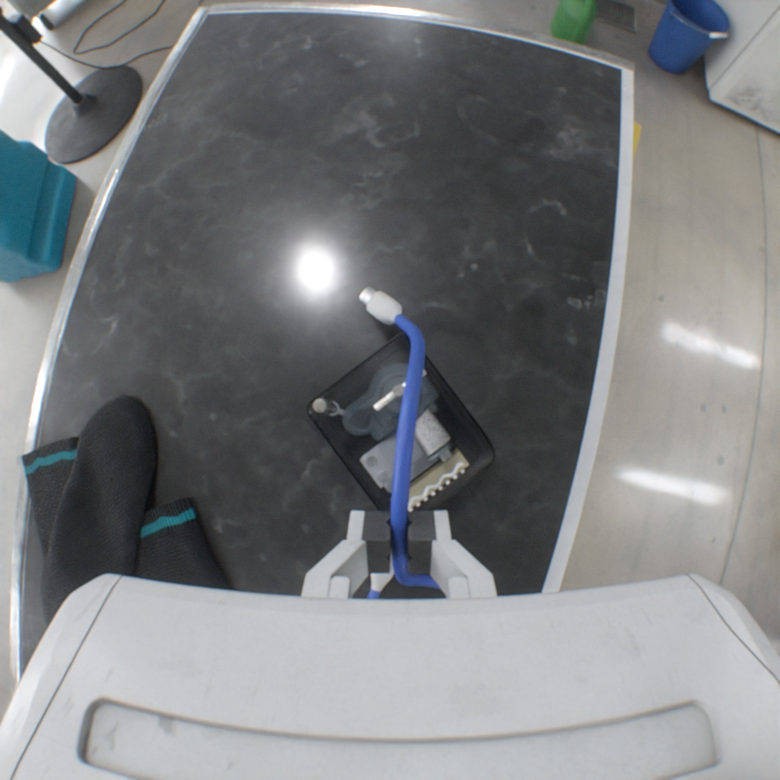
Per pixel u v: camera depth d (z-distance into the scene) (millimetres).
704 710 66
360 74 261
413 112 256
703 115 1169
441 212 249
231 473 244
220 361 249
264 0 1295
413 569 140
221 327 251
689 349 1114
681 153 1161
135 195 263
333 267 250
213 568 233
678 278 1131
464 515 235
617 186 246
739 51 928
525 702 74
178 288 254
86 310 258
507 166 250
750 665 69
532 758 64
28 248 1071
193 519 236
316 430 243
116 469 236
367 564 139
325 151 257
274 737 69
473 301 244
